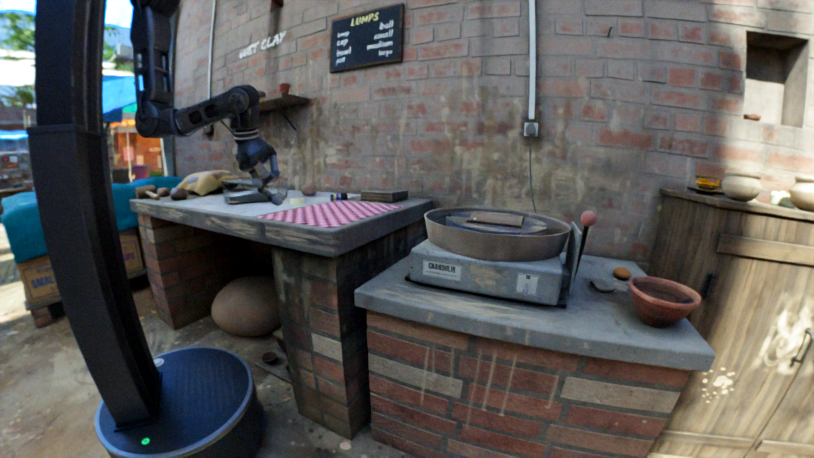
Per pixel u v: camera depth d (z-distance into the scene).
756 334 0.539
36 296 1.127
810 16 0.506
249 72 1.643
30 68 2.241
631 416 0.534
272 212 0.907
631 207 0.981
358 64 1.309
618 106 0.924
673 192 0.798
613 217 1.019
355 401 0.901
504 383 0.655
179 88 2.052
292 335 0.879
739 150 0.748
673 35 0.763
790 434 0.500
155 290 1.424
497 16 1.023
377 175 1.414
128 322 0.623
